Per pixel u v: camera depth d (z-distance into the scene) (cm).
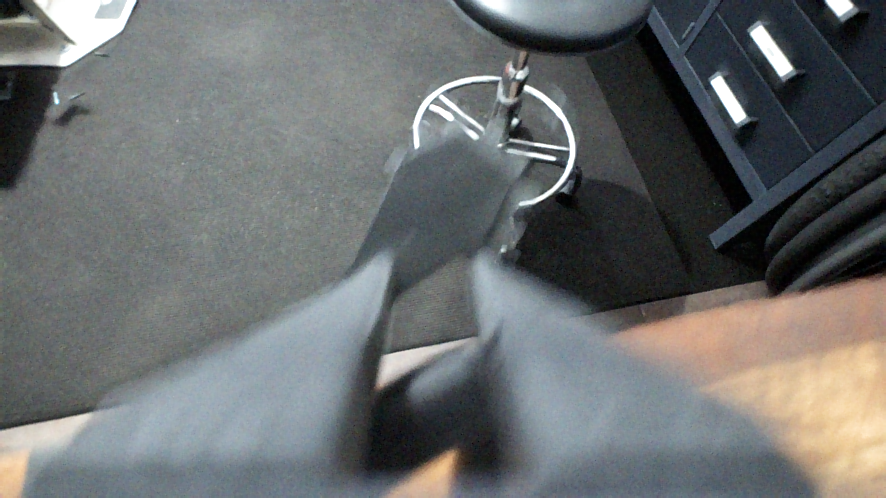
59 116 124.4
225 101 131.5
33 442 91.1
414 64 144.4
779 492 5.2
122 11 141.5
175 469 5.8
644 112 144.6
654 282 118.2
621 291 116.3
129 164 119.8
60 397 94.6
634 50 156.8
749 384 21.9
